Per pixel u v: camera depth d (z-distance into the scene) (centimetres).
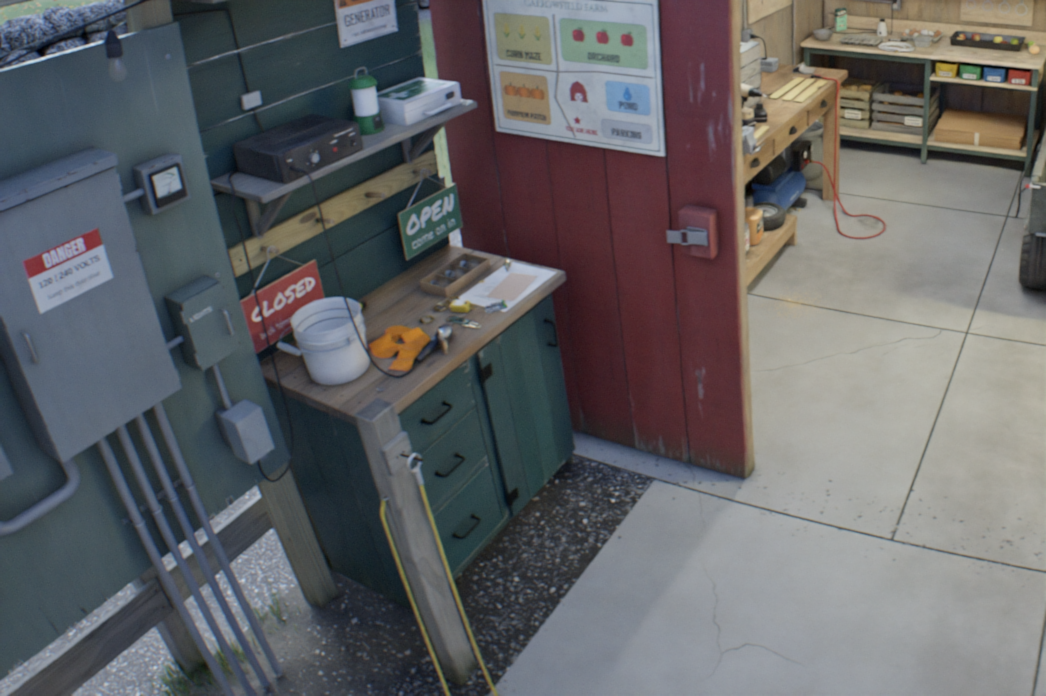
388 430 194.6
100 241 159.1
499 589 260.5
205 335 191.2
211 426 200.0
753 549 287.6
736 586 270.8
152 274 182.9
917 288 470.8
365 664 222.0
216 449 201.2
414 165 288.7
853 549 289.3
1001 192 600.3
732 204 285.7
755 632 252.5
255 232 224.7
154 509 175.4
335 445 226.3
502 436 272.7
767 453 337.9
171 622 197.3
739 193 288.9
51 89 154.0
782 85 526.7
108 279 161.1
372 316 261.1
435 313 266.2
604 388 329.4
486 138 310.2
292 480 230.1
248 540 226.8
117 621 178.8
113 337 162.1
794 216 512.2
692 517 301.2
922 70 695.9
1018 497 315.7
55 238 147.9
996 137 632.1
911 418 362.3
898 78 703.9
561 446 308.1
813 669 239.7
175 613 199.0
